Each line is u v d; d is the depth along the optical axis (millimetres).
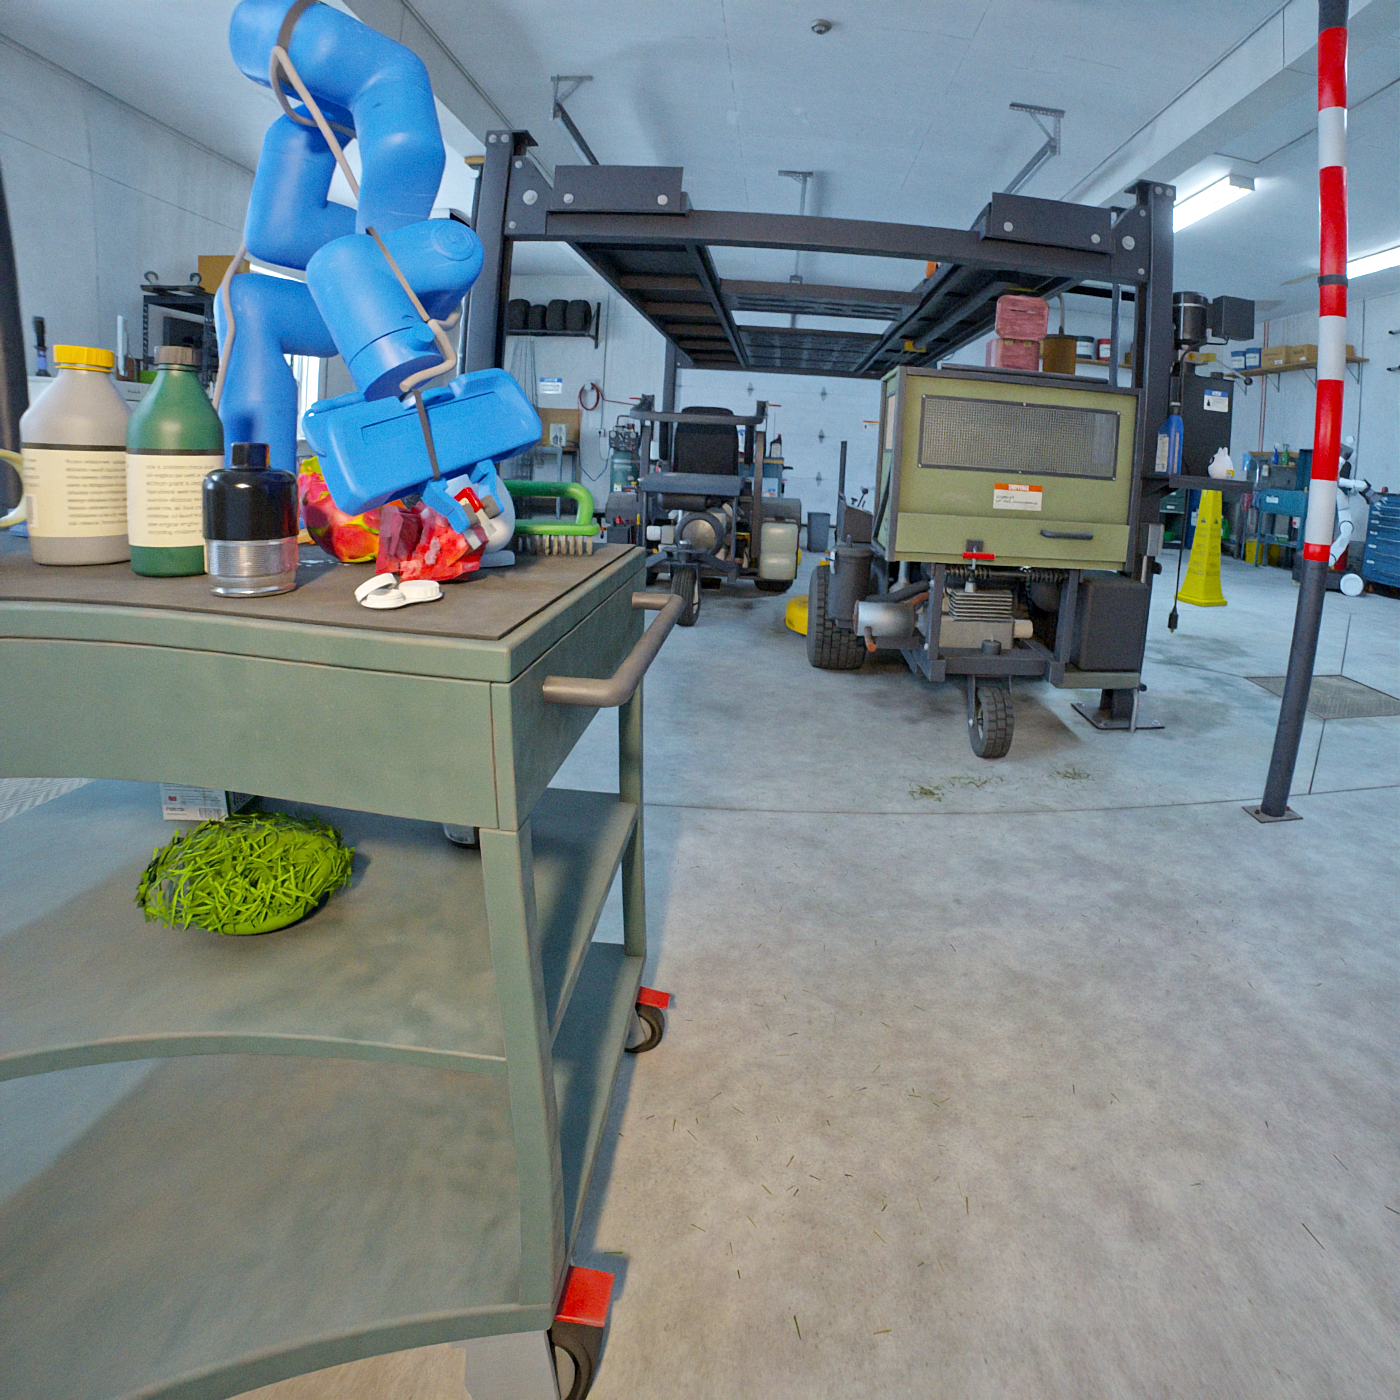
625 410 8833
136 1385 493
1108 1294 658
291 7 531
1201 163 4179
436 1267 527
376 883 681
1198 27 2748
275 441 745
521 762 473
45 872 627
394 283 528
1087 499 2123
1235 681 3115
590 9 2966
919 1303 641
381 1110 650
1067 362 2274
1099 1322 637
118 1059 464
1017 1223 721
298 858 603
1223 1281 678
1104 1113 874
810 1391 580
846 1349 606
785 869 1542
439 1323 502
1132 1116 867
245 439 720
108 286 3660
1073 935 1315
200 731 440
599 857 803
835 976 1189
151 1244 552
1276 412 8052
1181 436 2255
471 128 3705
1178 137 3413
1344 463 5855
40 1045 463
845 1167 791
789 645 3460
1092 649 2277
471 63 3407
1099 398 2095
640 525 4171
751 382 8839
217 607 449
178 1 2794
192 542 530
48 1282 544
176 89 3506
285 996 506
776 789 1941
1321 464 1693
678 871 1499
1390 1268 711
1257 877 1492
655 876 1470
